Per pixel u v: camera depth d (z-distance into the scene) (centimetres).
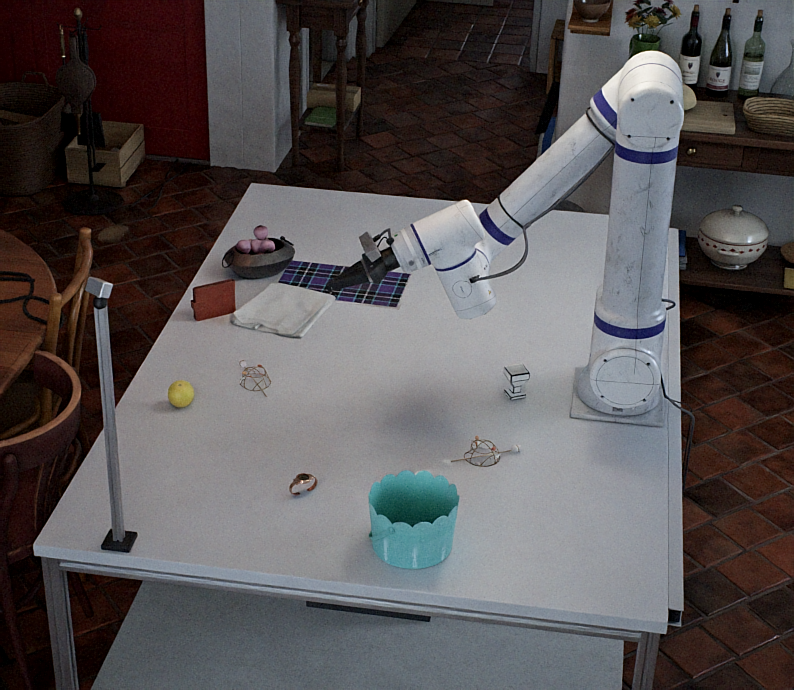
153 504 323.0
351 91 679.1
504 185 654.2
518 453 343.5
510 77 774.3
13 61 659.8
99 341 285.6
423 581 302.6
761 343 538.0
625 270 322.0
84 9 644.0
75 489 327.1
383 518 300.8
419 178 658.7
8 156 617.9
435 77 771.5
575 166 328.6
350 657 354.9
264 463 337.5
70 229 605.9
